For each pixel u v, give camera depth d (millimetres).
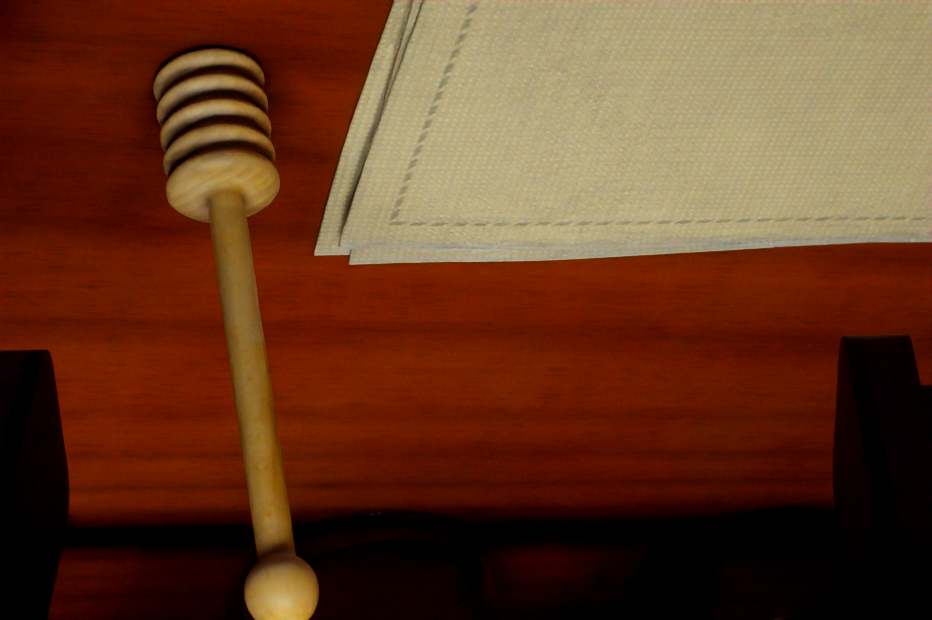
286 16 489
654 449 654
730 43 510
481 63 500
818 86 527
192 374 589
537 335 599
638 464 659
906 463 258
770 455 666
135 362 581
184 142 483
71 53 488
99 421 600
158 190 528
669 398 633
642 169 541
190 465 624
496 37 494
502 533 679
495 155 527
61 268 546
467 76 503
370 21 494
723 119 531
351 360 595
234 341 468
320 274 564
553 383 618
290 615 441
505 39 495
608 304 593
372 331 586
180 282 558
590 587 714
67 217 531
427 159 524
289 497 645
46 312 559
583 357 611
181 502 638
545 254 566
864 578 261
